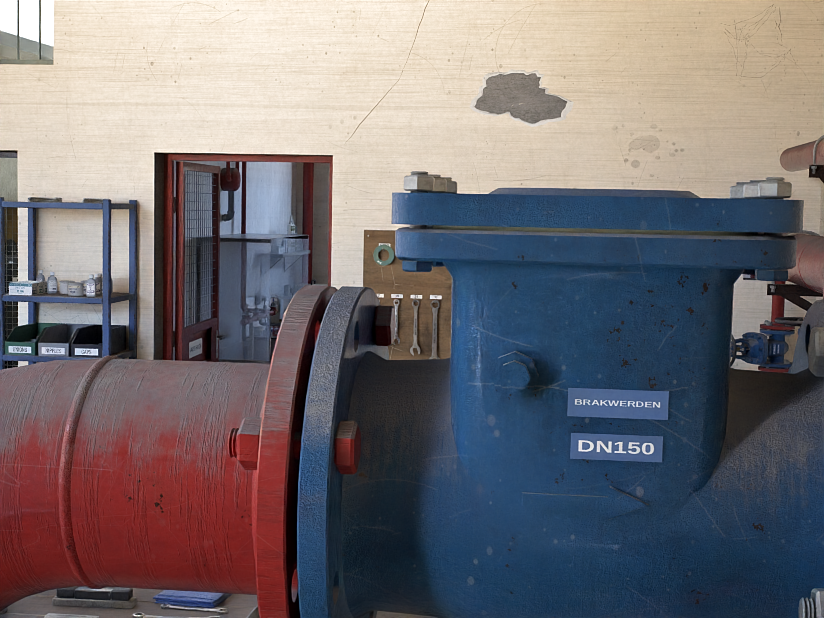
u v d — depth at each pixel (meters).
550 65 6.741
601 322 0.840
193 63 6.966
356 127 6.886
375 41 6.841
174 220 8.079
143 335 7.111
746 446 0.863
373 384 0.922
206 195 8.754
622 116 6.716
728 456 0.857
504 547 0.861
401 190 6.882
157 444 0.912
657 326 0.836
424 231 0.842
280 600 0.850
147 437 0.915
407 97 6.842
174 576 0.934
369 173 6.896
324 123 6.905
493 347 0.852
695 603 0.865
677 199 0.817
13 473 0.919
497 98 6.785
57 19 7.038
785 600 0.867
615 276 0.835
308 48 6.886
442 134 6.834
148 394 0.935
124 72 7.015
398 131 6.861
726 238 0.816
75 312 7.148
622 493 0.843
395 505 0.879
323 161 7.082
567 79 6.736
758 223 0.812
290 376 0.862
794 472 0.854
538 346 0.846
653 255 0.822
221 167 9.099
